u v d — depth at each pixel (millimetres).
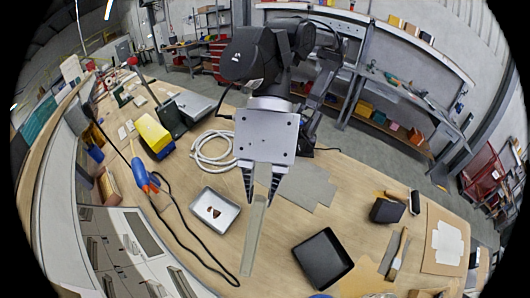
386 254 278
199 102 666
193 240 330
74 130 143
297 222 383
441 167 1466
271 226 376
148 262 201
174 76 3510
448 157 1417
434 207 339
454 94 923
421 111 1525
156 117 708
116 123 687
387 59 1477
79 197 906
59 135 79
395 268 228
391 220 324
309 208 410
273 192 245
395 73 1520
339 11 1231
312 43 194
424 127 1607
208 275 267
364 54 1610
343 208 406
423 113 1513
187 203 405
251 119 218
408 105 1646
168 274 209
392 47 1313
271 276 279
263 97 210
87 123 179
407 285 174
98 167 440
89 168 423
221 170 484
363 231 347
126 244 195
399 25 915
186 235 336
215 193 433
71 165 99
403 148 1789
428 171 1368
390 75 1393
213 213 390
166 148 508
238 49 144
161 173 470
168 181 451
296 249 328
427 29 755
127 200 371
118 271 113
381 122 1795
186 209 391
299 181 473
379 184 455
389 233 325
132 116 730
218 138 600
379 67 1634
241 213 399
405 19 905
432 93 1237
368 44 1476
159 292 143
